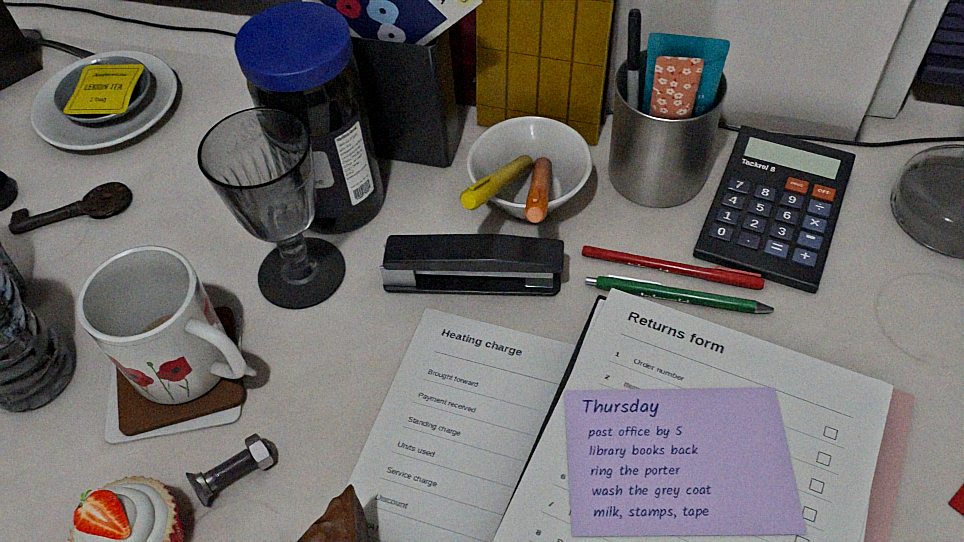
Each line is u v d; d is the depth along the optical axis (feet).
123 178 2.592
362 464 1.998
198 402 2.084
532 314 2.226
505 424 2.041
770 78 2.455
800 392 1.971
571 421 1.949
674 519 1.804
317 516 1.931
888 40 2.265
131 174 2.601
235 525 1.928
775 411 1.942
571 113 2.515
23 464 2.044
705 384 1.994
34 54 2.871
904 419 1.976
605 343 2.072
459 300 2.264
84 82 2.718
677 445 1.903
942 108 2.596
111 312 2.018
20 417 2.120
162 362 1.916
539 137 2.441
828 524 1.788
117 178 2.594
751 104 2.546
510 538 1.799
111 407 2.109
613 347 2.064
